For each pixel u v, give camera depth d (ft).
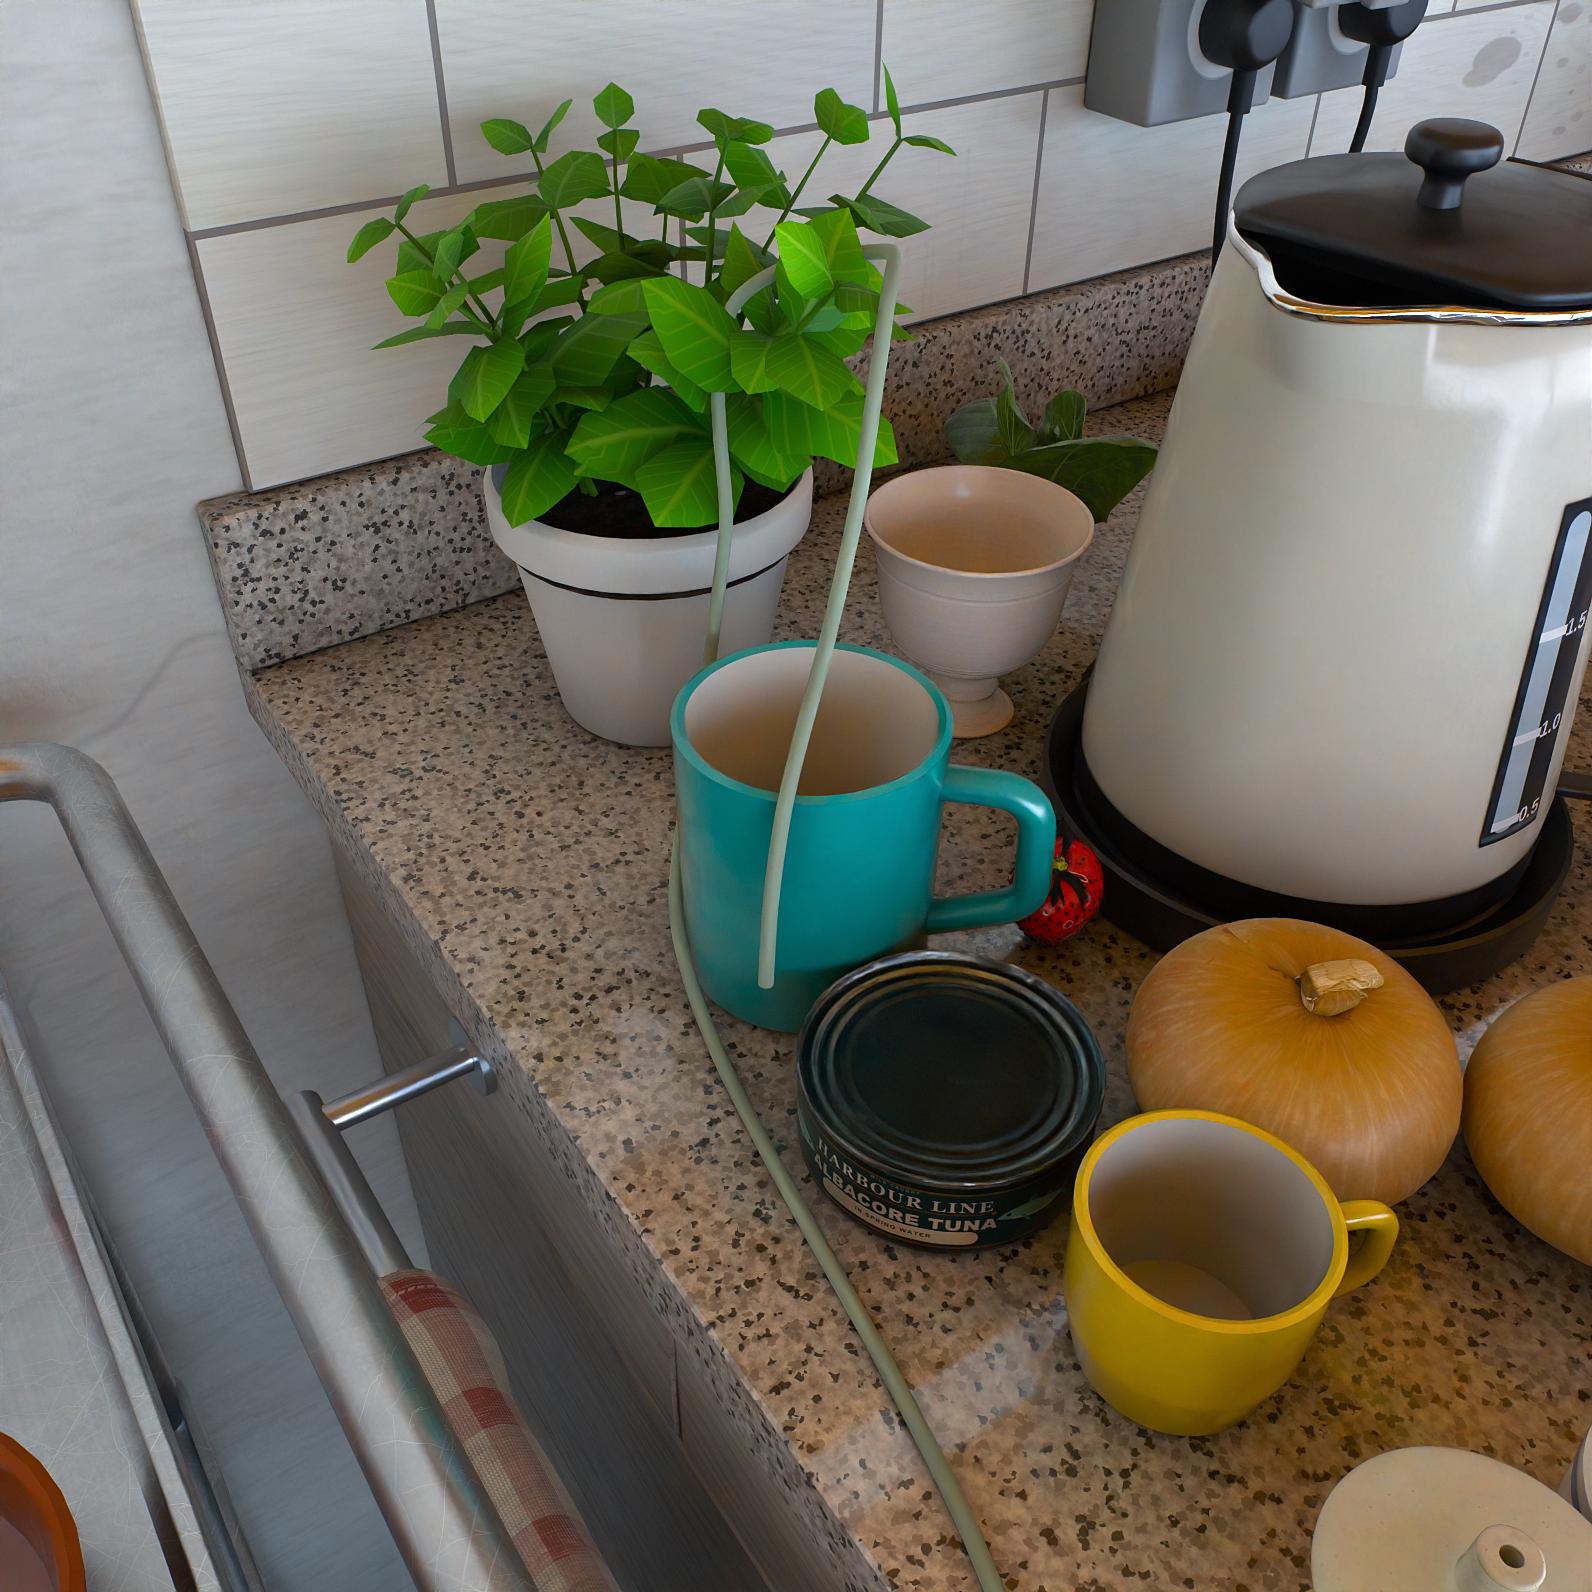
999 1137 1.306
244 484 1.946
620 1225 1.387
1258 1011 1.297
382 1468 1.115
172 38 1.621
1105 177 2.482
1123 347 2.663
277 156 1.743
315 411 1.930
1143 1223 1.283
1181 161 2.561
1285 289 1.583
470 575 2.144
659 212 1.867
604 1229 1.442
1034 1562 1.118
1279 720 1.449
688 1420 1.696
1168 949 1.607
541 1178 1.897
